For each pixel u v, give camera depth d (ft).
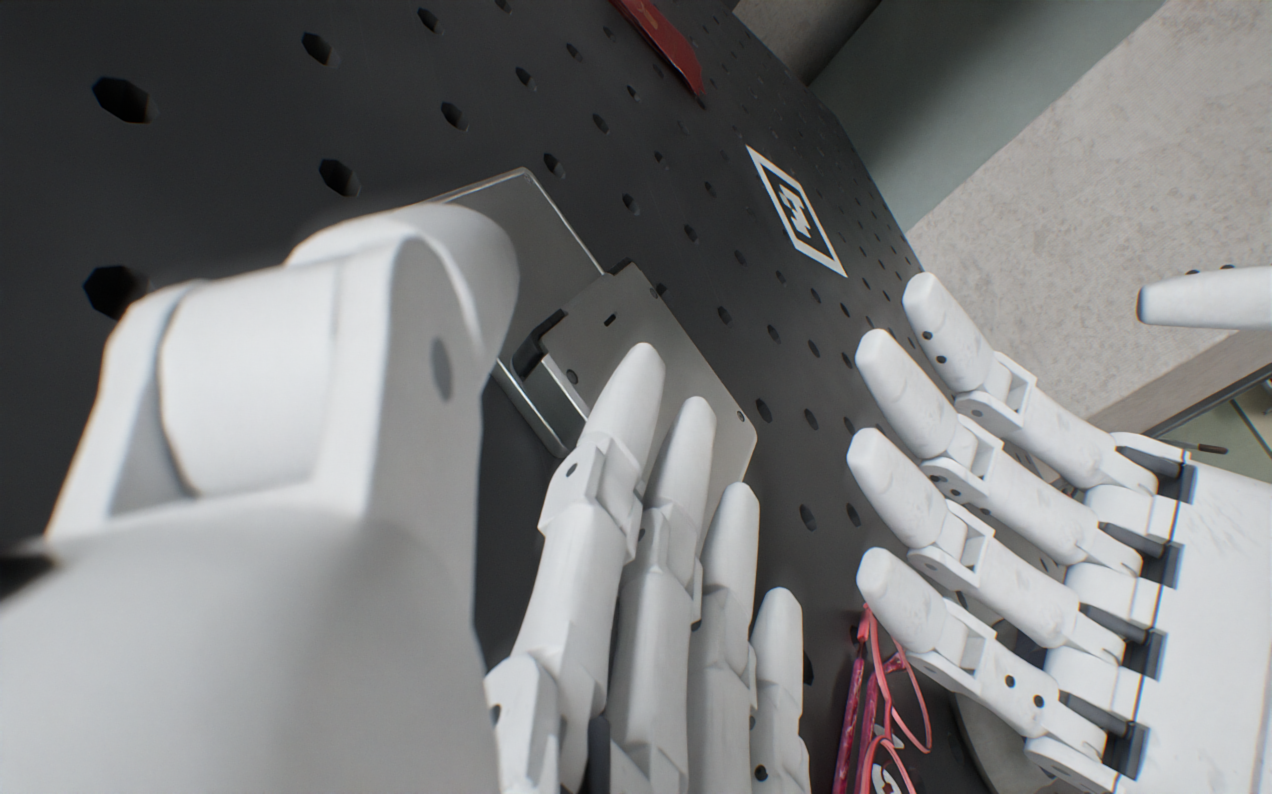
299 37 0.665
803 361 1.255
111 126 0.472
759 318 1.199
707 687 0.378
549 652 0.274
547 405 0.607
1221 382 3.205
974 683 0.485
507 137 0.865
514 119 0.901
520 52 1.017
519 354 0.604
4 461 0.340
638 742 0.295
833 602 0.891
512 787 0.212
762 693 0.430
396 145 0.692
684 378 0.751
